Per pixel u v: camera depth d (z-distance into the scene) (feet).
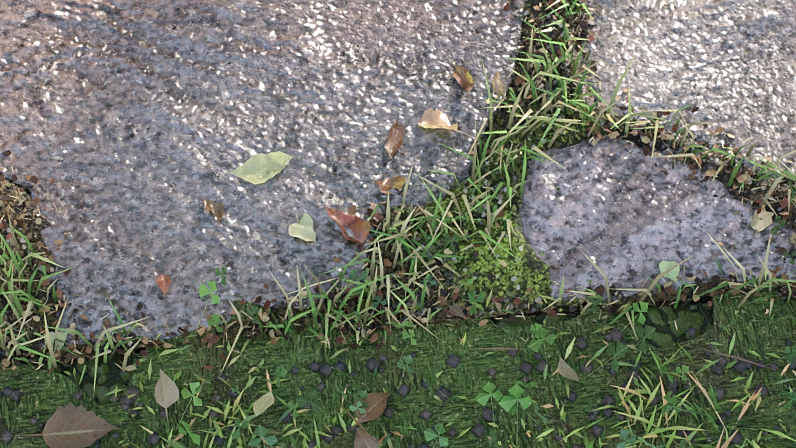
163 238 4.040
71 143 4.141
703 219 4.109
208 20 4.311
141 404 3.837
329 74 4.257
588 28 4.335
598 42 4.322
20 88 4.203
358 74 4.260
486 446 3.840
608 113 4.190
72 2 4.318
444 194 4.125
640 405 3.866
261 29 4.306
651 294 3.994
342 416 3.856
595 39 4.326
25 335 3.910
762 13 4.378
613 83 4.269
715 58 4.312
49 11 4.304
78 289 3.973
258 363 3.905
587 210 4.114
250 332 3.892
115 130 4.162
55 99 4.193
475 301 3.972
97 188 4.091
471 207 4.019
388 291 3.906
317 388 3.828
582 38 4.311
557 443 3.852
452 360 3.911
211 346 3.916
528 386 3.821
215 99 4.212
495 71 4.278
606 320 3.985
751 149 4.142
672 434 3.813
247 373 3.891
